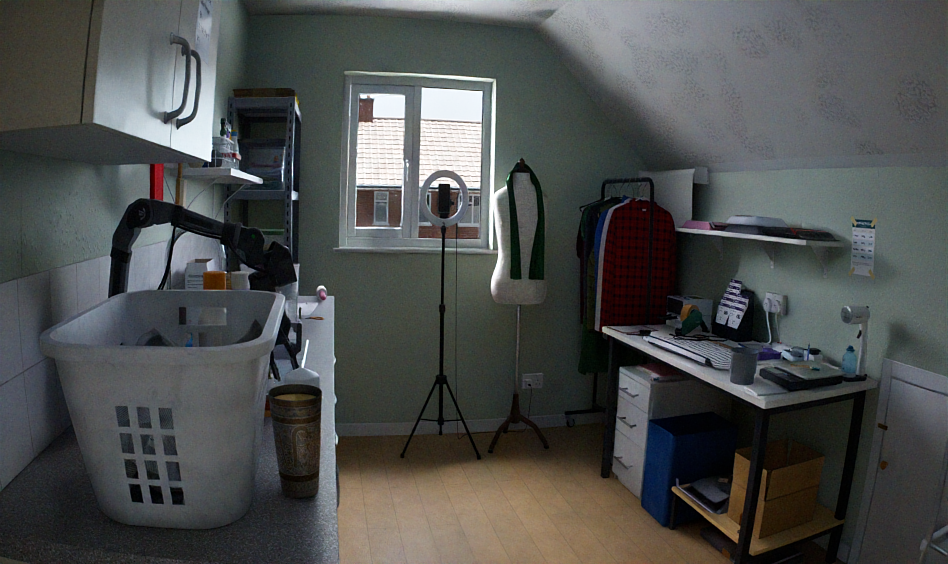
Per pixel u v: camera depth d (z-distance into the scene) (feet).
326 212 12.418
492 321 13.423
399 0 11.291
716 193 11.260
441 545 8.619
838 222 7.948
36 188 3.063
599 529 9.123
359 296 12.716
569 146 13.511
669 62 9.986
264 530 2.670
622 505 9.926
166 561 2.270
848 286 7.738
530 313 13.609
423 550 8.449
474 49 12.844
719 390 7.601
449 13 12.145
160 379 2.367
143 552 2.269
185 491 2.500
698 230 10.442
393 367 13.001
